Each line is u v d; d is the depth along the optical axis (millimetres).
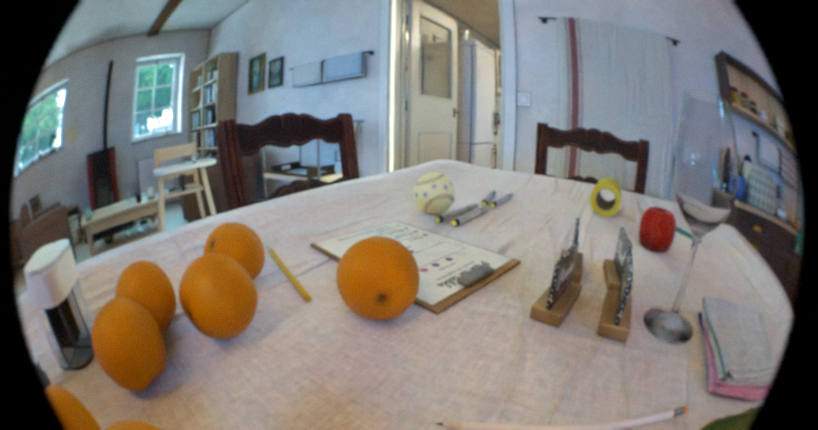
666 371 177
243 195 664
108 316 130
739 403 89
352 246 270
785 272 549
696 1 794
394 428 169
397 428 169
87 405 98
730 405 97
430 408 185
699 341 196
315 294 321
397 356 236
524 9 1608
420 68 2479
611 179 658
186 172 2092
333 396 192
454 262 390
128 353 130
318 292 325
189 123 3954
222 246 285
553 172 1839
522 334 258
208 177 2672
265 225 491
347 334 261
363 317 286
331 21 2435
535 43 1656
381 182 783
